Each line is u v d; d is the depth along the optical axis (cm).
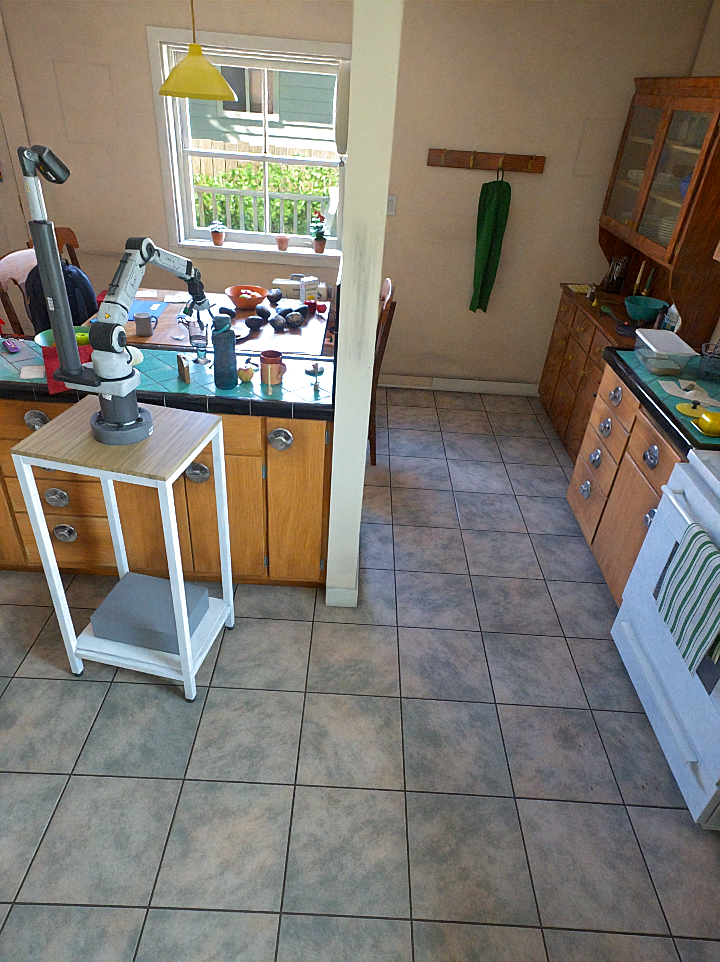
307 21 337.7
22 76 354.3
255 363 235.1
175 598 188.2
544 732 214.7
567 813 191.3
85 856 172.5
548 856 180.3
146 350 243.0
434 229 393.3
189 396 210.1
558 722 218.5
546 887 173.4
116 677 222.2
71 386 170.6
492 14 334.8
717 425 208.6
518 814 190.1
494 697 225.7
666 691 205.2
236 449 223.0
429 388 451.9
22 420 217.0
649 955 162.0
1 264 308.8
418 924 163.8
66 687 217.6
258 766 197.2
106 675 222.7
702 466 195.4
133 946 156.1
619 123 360.8
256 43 342.2
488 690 227.9
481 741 210.0
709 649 175.0
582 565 292.6
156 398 209.5
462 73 348.9
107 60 349.2
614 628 245.6
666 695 205.1
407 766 200.5
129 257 171.9
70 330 163.0
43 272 153.5
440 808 189.8
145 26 340.6
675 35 338.8
